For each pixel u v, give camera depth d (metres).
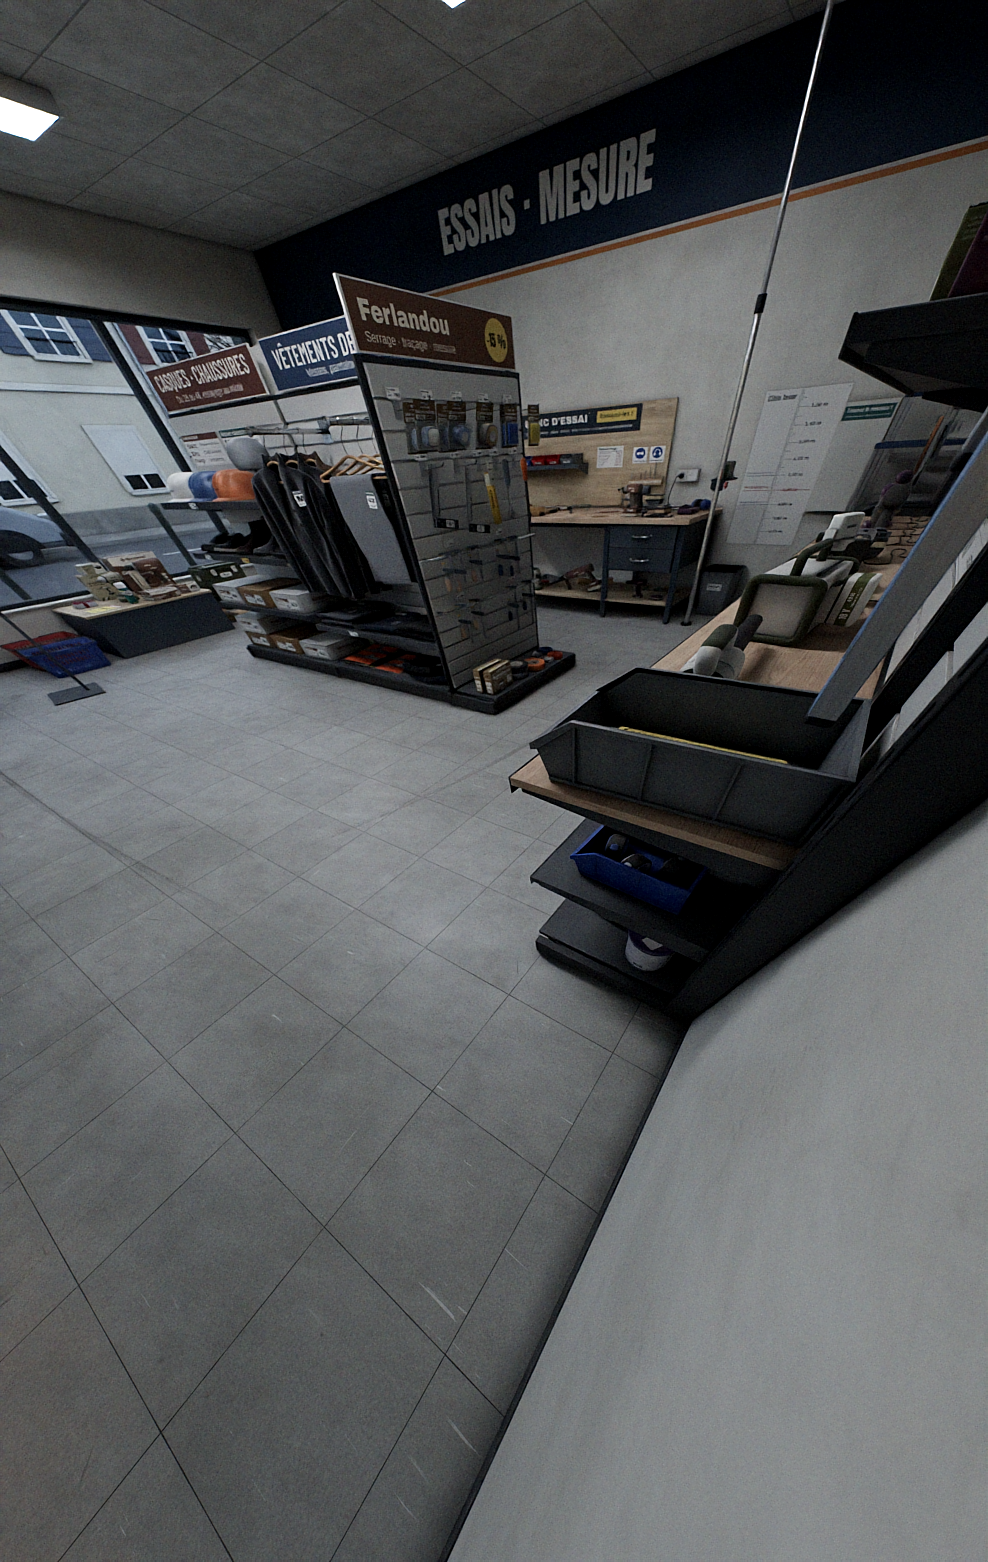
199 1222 0.844
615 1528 0.253
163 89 1.955
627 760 0.526
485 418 1.683
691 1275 0.334
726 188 2.209
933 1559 0.115
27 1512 0.615
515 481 2.105
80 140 2.216
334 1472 0.627
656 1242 0.447
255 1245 0.815
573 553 4.049
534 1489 0.401
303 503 1.980
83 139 2.211
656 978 1.068
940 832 0.339
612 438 3.217
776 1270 0.241
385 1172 0.889
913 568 0.259
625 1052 1.042
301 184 2.673
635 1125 0.929
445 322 1.525
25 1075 1.070
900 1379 0.148
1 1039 1.143
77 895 1.528
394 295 1.367
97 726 2.570
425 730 2.329
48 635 3.462
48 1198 0.884
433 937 1.319
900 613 0.279
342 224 3.061
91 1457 0.647
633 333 2.764
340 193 2.787
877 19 1.751
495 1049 1.062
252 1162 0.913
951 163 1.893
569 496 3.668
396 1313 0.741
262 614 3.087
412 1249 0.800
